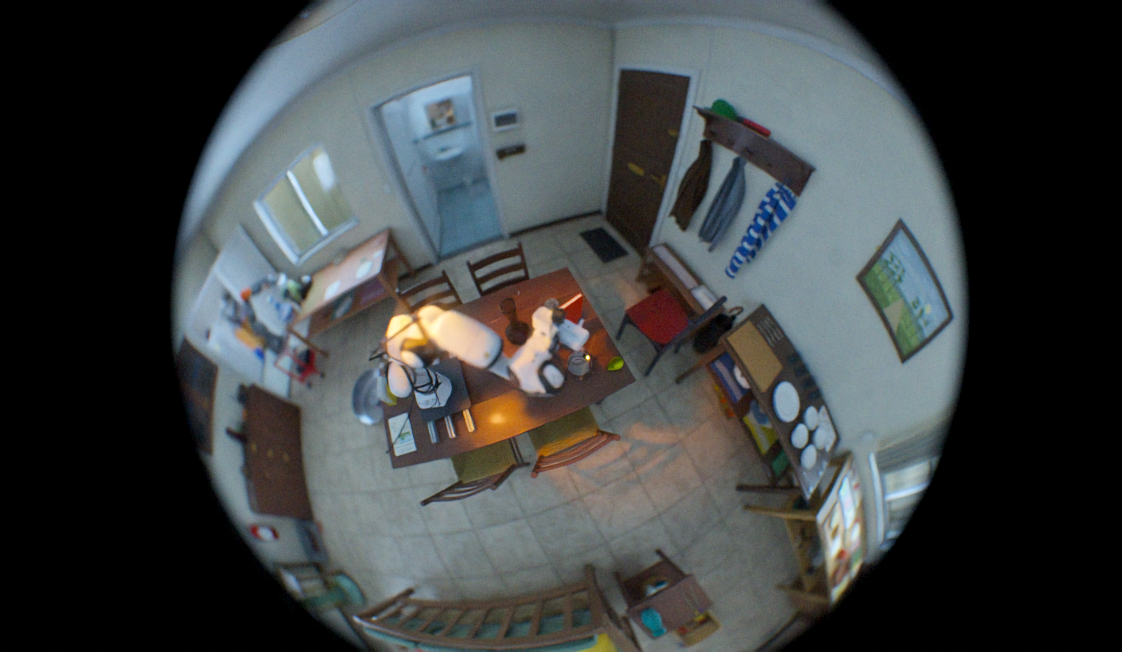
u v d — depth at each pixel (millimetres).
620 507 1234
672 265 1906
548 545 1057
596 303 2258
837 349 733
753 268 1295
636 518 1171
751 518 974
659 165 1741
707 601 363
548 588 808
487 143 1777
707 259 1710
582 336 735
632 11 670
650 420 1618
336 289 1429
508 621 383
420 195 2261
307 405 1380
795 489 620
